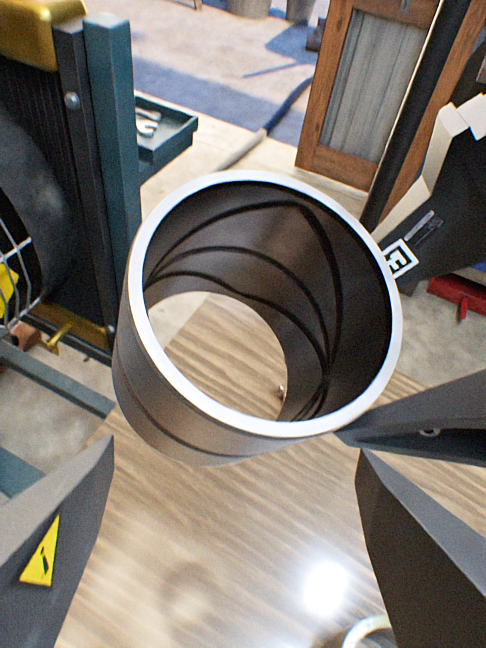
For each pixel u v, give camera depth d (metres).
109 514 0.435
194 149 2.347
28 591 0.070
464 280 1.912
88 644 0.367
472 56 1.630
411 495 0.088
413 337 1.671
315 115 2.080
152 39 3.269
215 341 0.585
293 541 0.438
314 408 0.169
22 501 0.077
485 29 1.562
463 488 0.493
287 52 3.404
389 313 0.150
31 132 0.567
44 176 0.583
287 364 0.228
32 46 0.460
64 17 0.454
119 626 0.378
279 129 2.594
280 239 0.182
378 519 0.093
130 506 0.442
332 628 0.394
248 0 3.706
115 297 0.738
